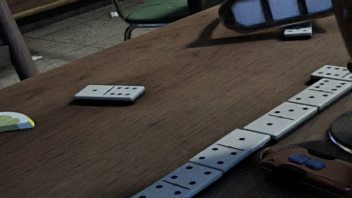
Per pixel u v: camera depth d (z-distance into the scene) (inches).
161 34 23.56
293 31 20.87
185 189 11.79
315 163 11.48
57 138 15.46
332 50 19.28
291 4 21.11
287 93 16.40
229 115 15.50
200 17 25.31
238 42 21.33
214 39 22.04
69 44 115.32
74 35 121.25
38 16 129.85
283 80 17.34
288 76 17.59
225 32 22.73
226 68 18.91
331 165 11.47
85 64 21.11
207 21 24.56
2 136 16.02
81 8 137.96
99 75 19.79
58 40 119.11
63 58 107.03
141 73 19.46
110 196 12.40
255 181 12.26
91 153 14.40
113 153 14.26
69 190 12.85
